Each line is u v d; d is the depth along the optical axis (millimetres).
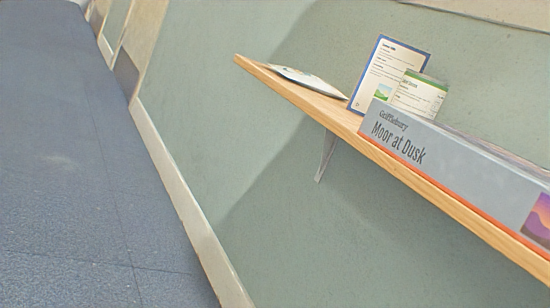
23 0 5303
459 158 554
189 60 2284
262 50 1659
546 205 459
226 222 1588
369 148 680
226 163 1691
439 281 856
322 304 1101
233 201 1581
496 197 504
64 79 3061
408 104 791
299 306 1169
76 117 2497
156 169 2267
